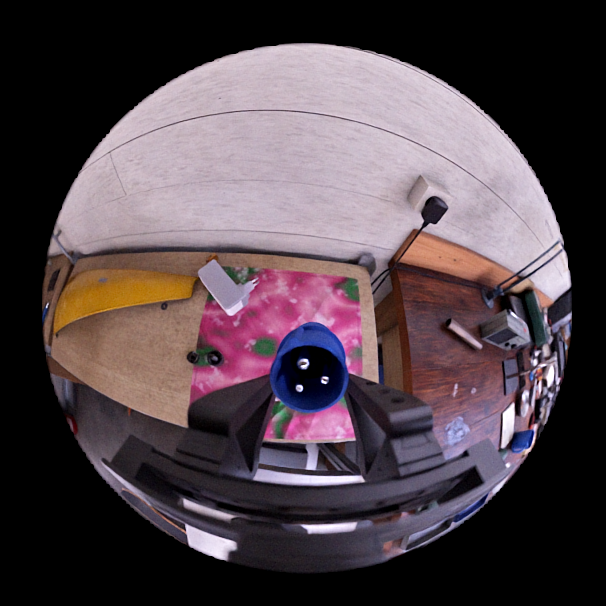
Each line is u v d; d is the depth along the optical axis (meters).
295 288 0.471
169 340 0.378
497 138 0.123
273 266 0.489
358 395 0.098
